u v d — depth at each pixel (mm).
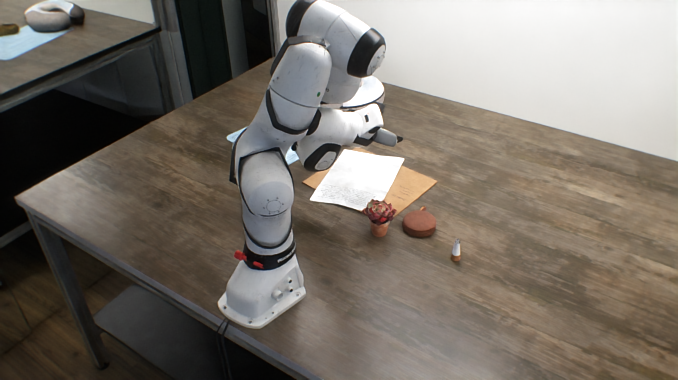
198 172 1826
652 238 1515
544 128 2005
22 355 2281
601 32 1757
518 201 1662
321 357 1227
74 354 2282
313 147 1424
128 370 2215
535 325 1284
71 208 1684
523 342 1246
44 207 1691
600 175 1761
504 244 1511
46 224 1723
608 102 1853
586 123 1932
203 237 1562
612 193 1683
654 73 1726
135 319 2121
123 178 1808
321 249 1512
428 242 1525
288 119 1112
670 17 1625
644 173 1765
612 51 1766
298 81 1080
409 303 1348
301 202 1683
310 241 1539
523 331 1270
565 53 1854
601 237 1523
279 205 1127
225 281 1422
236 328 1297
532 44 1903
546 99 1972
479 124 2038
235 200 1698
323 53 1086
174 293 1397
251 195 1117
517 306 1332
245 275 1309
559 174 1771
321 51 1085
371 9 2198
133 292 2236
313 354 1234
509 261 1457
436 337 1263
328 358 1224
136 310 2158
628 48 1734
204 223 1612
